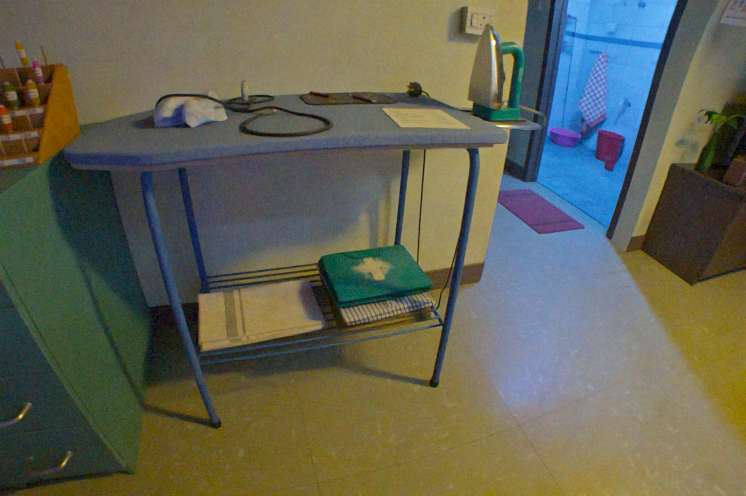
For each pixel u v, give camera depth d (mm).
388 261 1149
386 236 1409
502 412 1069
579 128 4000
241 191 1172
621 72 3260
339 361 1250
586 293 1585
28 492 753
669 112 1523
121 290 1017
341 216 1316
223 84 995
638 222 1828
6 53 769
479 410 1080
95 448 718
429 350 1301
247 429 1004
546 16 2193
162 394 1076
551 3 2115
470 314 1467
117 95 916
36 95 631
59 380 598
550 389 1136
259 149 632
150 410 1018
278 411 1066
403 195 1253
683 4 1365
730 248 1527
